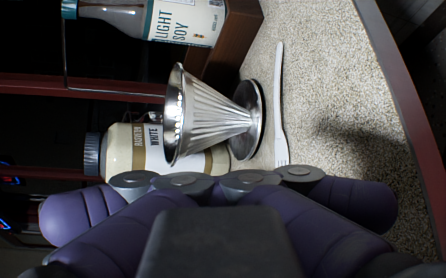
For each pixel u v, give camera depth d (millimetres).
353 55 240
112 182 115
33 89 1089
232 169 468
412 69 1023
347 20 247
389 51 222
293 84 324
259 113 367
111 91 556
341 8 254
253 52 421
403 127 193
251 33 411
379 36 227
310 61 297
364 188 105
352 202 104
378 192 102
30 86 1077
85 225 102
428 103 957
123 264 71
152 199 97
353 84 240
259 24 400
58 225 98
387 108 206
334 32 263
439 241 159
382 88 211
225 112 377
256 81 408
